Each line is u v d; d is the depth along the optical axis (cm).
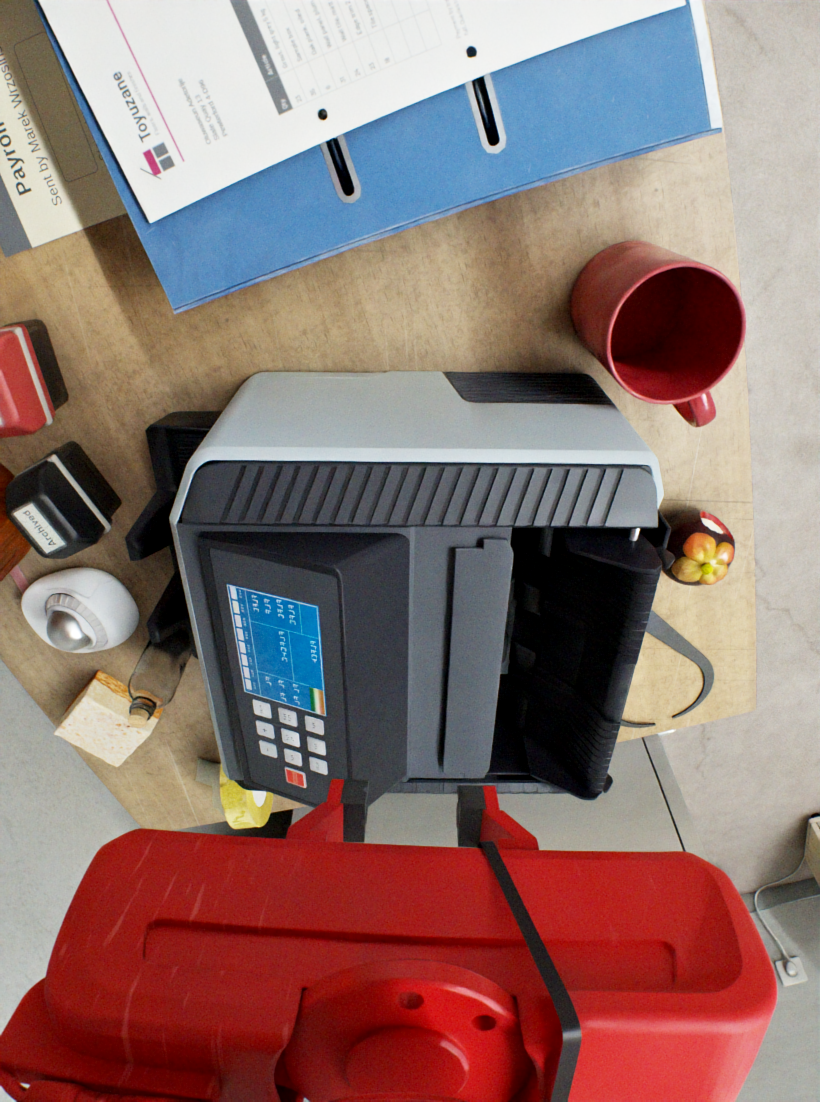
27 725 64.6
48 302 44.0
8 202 40.2
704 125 32.2
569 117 32.2
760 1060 177.8
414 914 18.1
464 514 34.2
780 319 117.6
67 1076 13.9
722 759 181.9
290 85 31.0
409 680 40.9
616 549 35.1
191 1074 14.3
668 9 29.0
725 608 58.4
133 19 29.1
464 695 41.1
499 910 18.3
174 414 47.4
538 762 45.8
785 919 210.1
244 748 42.8
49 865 61.9
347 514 34.2
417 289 43.9
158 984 15.3
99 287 43.6
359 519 34.1
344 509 34.2
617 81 31.2
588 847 66.9
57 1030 14.6
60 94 37.0
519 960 16.9
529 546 54.1
